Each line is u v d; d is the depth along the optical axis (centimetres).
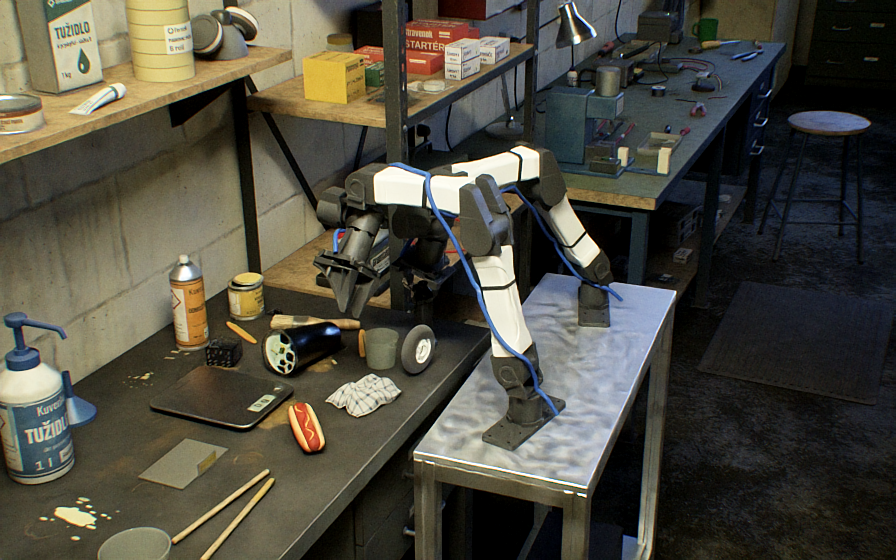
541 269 430.2
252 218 260.0
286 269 273.2
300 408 201.0
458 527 254.1
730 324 438.2
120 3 212.7
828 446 358.9
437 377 218.1
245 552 168.5
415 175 196.2
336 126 295.4
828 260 499.6
